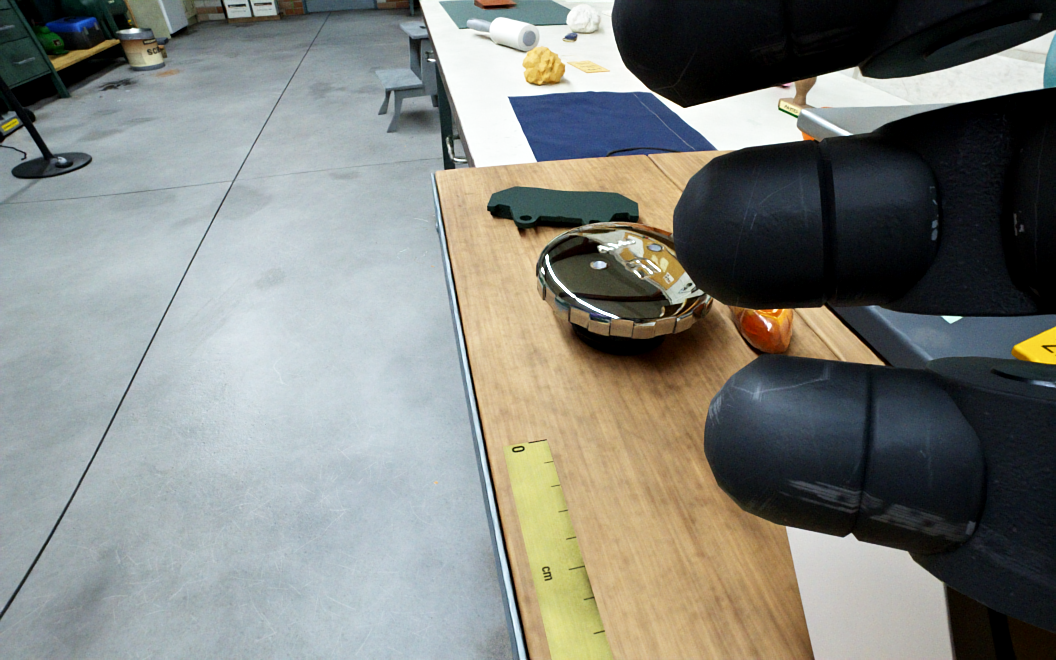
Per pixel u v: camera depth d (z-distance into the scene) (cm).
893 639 10.4
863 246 6.6
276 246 198.3
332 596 98.7
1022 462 5.4
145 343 154.7
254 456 123.8
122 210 223.0
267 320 163.9
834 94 86.0
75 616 94.5
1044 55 66.1
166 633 92.3
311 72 402.9
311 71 405.4
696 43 6.2
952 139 6.0
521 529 16.9
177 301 171.3
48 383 141.1
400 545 107.5
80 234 206.6
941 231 6.3
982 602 5.7
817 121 34.0
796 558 15.6
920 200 6.2
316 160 262.7
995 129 5.8
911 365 21.3
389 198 228.7
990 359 7.1
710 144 64.3
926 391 6.2
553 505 17.6
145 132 302.0
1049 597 5.3
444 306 170.1
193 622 93.9
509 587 15.6
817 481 6.3
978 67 73.6
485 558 105.7
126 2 429.3
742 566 15.8
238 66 426.3
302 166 257.1
